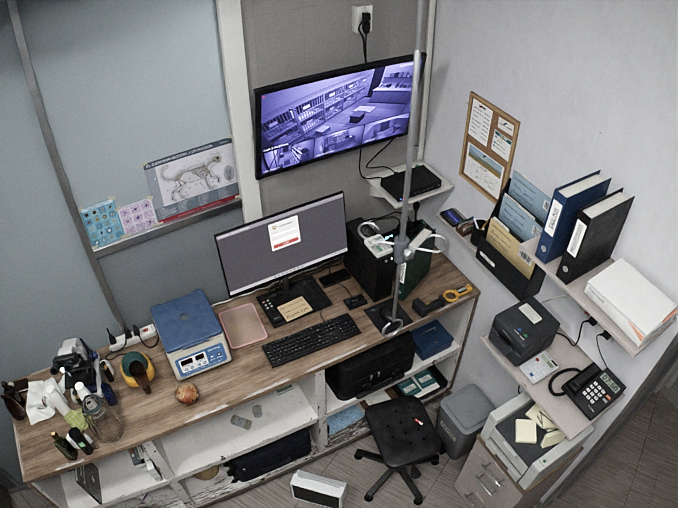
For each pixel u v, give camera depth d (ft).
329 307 8.402
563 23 5.158
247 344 7.862
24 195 5.761
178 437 8.250
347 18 6.496
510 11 5.808
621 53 4.620
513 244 7.076
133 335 7.830
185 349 7.082
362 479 9.607
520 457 6.653
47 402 6.808
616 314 4.981
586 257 5.323
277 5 5.925
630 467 9.264
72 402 6.990
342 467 9.811
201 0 5.475
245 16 5.823
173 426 6.797
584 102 5.363
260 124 6.233
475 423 8.985
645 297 5.023
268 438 8.287
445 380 10.482
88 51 5.164
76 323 7.363
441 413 9.461
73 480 7.486
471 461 8.116
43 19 4.646
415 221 9.434
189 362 7.207
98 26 5.045
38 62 4.911
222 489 8.918
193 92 6.180
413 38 7.194
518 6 5.653
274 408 8.717
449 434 9.464
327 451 9.656
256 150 6.544
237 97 6.412
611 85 4.916
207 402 7.105
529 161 6.575
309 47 6.517
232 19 5.710
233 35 5.850
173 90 6.026
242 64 6.155
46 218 6.118
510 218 7.132
